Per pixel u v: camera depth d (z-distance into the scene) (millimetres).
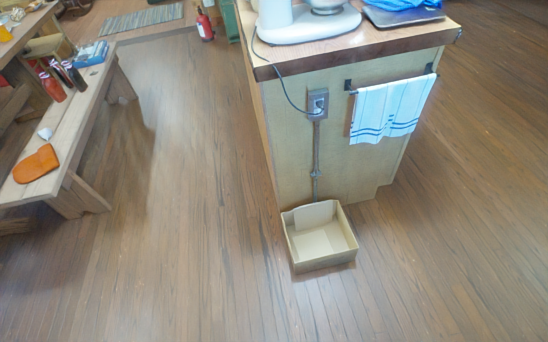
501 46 2346
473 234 1326
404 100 931
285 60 784
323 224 1445
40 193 1231
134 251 1489
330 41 826
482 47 2369
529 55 2216
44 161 1313
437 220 1396
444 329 1091
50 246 1572
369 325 1134
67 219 1668
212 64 2732
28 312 1335
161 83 2613
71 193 1503
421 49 832
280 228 1475
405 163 1655
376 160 1261
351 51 797
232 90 2388
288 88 884
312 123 1018
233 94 2346
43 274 1461
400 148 1225
